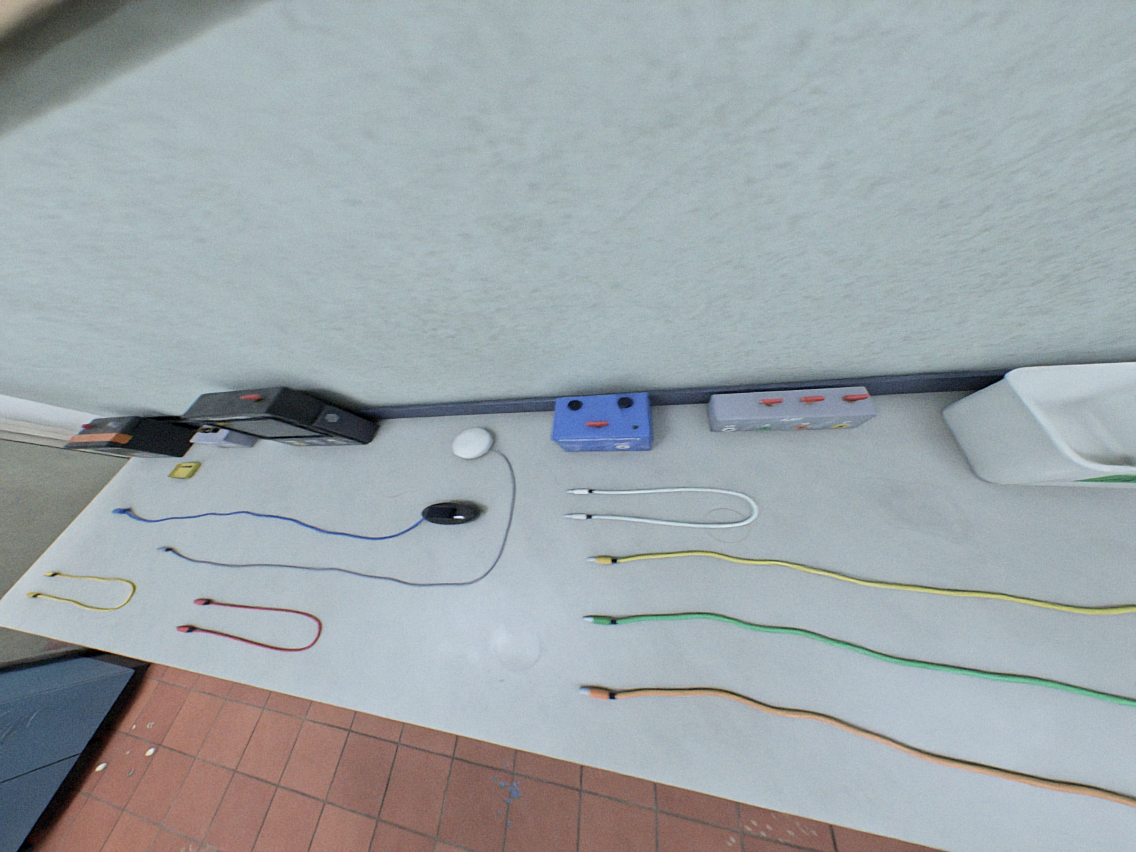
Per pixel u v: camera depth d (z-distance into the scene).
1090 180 0.206
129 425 0.724
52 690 1.088
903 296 0.308
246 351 0.474
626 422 0.462
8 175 0.238
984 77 0.164
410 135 0.201
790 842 0.727
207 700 1.202
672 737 0.333
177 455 0.795
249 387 0.606
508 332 0.396
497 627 0.428
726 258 0.277
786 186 0.219
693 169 0.212
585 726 0.353
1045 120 0.179
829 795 0.290
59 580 0.669
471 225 0.259
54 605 0.634
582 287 0.318
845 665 0.332
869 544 0.383
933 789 0.278
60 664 1.268
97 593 0.625
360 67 0.172
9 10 0.149
